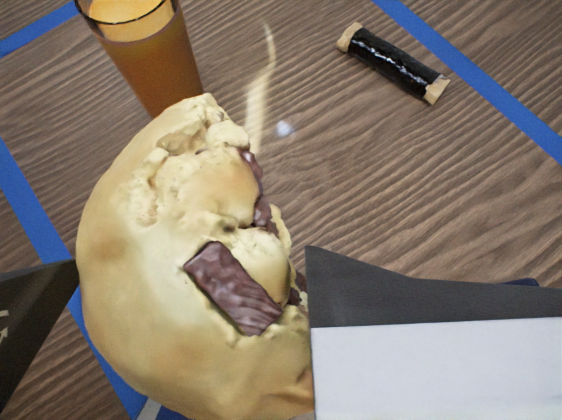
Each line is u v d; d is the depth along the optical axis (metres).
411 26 0.420
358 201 0.354
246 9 0.438
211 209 0.081
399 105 0.387
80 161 0.380
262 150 0.376
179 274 0.081
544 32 0.411
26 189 0.372
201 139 0.100
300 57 0.412
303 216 0.351
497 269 0.328
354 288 0.056
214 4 0.442
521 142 0.368
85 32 0.436
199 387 0.085
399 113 0.384
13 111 0.403
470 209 0.347
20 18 0.448
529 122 0.374
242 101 0.396
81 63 0.421
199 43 0.424
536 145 0.366
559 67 0.395
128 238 0.087
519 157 0.363
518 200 0.348
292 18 0.430
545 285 0.322
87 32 0.436
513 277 0.326
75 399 0.307
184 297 0.080
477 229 0.341
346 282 0.060
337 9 0.432
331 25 0.425
